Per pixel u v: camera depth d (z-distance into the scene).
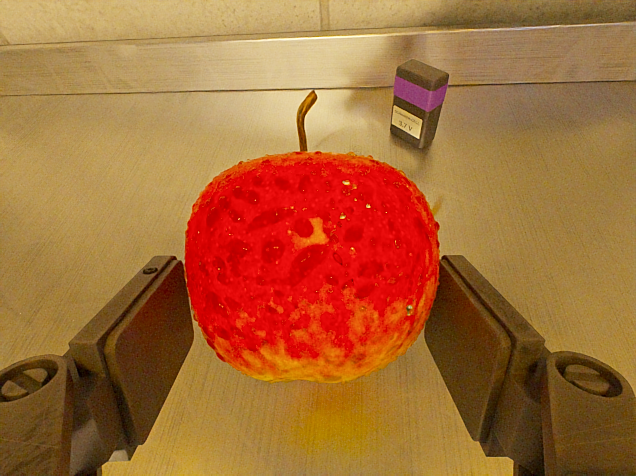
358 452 0.184
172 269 0.091
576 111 0.342
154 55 0.393
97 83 0.430
